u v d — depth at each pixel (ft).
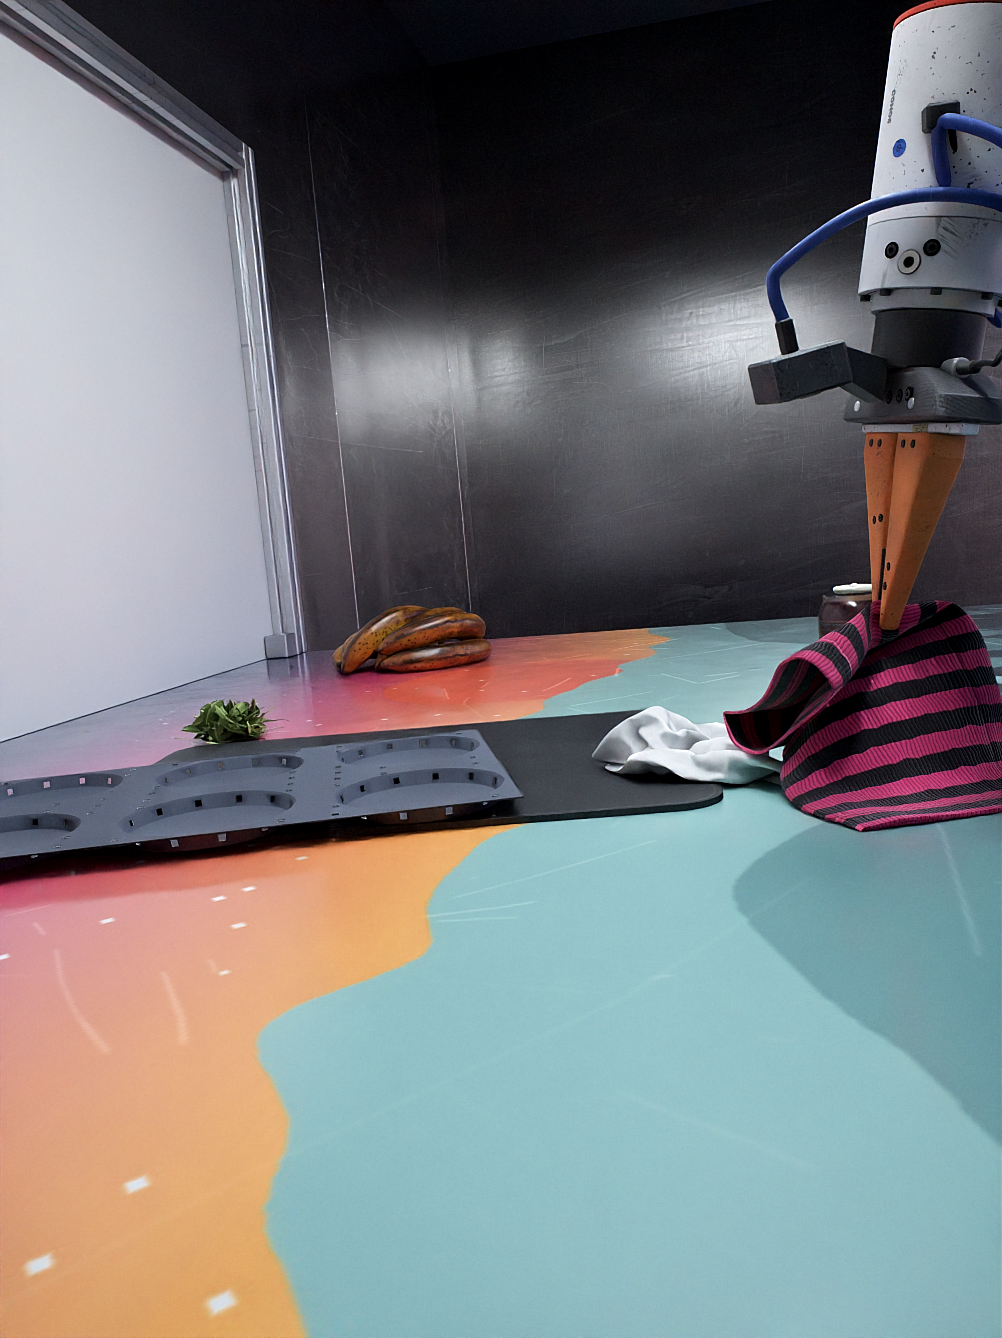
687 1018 1.160
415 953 1.414
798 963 1.275
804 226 9.447
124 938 1.568
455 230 10.137
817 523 9.760
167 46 5.307
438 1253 0.811
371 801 2.208
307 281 6.861
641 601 10.214
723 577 10.013
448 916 1.543
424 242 9.447
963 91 1.748
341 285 7.438
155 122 4.806
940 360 1.862
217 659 5.140
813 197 9.399
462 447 10.291
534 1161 0.920
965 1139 0.895
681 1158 0.905
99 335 4.308
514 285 10.083
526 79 9.807
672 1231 0.812
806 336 9.567
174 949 1.506
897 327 1.887
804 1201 0.833
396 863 1.822
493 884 1.667
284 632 5.803
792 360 1.870
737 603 10.016
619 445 10.064
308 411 6.762
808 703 2.076
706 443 9.885
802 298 9.531
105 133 4.438
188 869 1.895
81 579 4.088
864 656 1.988
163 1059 1.171
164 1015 1.287
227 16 5.964
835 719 2.004
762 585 9.943
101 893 1.798
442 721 3.220
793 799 1.952
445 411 9.790
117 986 1.389
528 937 1.435
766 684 3.375
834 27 9.178
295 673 4.872
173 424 4.859
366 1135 0.984
